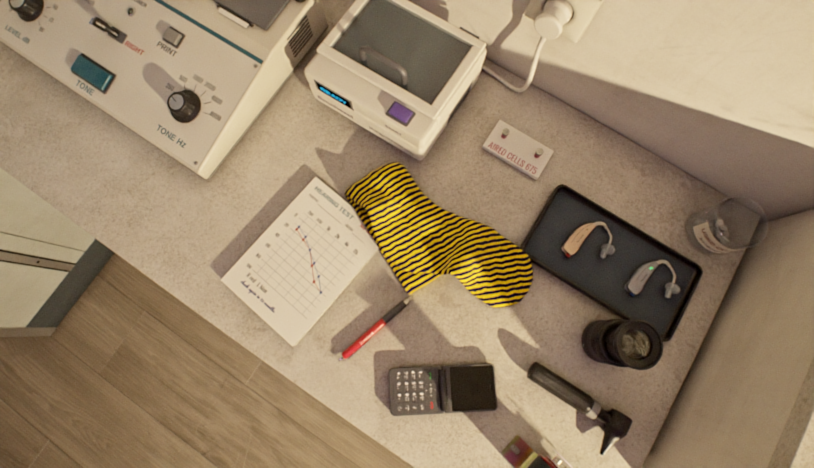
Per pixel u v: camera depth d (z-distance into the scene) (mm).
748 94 506
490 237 648
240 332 637
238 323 639
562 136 703
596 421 606
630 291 637
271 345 632
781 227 631
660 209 674
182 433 1299
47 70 689
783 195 610
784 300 545
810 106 473
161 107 660
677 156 671
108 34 677
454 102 643
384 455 1283
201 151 649
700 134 604
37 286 1213
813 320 487
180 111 632
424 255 645
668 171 688
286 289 640
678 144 647
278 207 679
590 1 511
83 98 724
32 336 1365
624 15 514
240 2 652
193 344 1358
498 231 668
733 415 515
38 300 1244
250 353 1351
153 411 1313
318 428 1301
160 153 701
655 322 631
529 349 629
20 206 1033
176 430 1301
